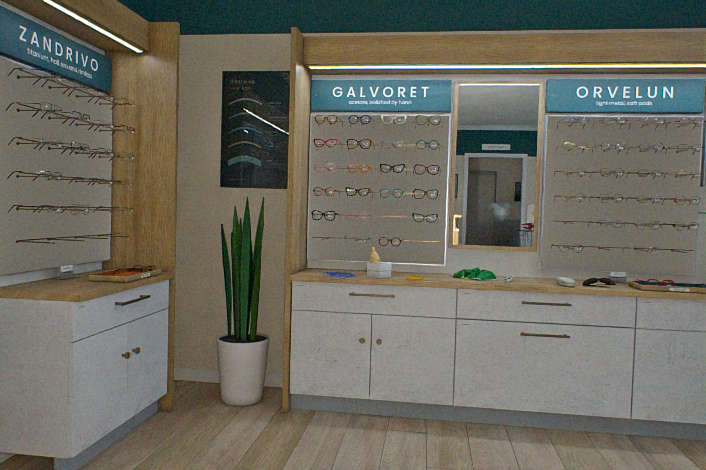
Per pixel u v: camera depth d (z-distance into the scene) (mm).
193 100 3443
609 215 3080
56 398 2174
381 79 3272
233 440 2629
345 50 3044
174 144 2913
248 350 3047
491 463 2466
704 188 3057
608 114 3110
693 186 3017
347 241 3280
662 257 3050
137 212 2954
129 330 2566
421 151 3205
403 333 2919
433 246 3214
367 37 3025
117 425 2492
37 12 2366
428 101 3195
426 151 3201
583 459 2534
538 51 2910
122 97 2943
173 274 2924
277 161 3382
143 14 3352
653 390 2763
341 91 3260
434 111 3205
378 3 3272
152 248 2949
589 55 2877
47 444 2186
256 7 3370
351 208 3270
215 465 2370
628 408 2782
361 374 2957
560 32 3142
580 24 3127
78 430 2211
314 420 2906
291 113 2937
